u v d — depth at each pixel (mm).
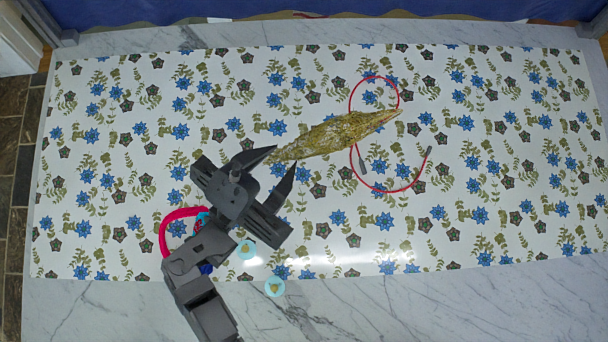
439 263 941
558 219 966
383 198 986
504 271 935
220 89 1068
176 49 1107
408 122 1041
